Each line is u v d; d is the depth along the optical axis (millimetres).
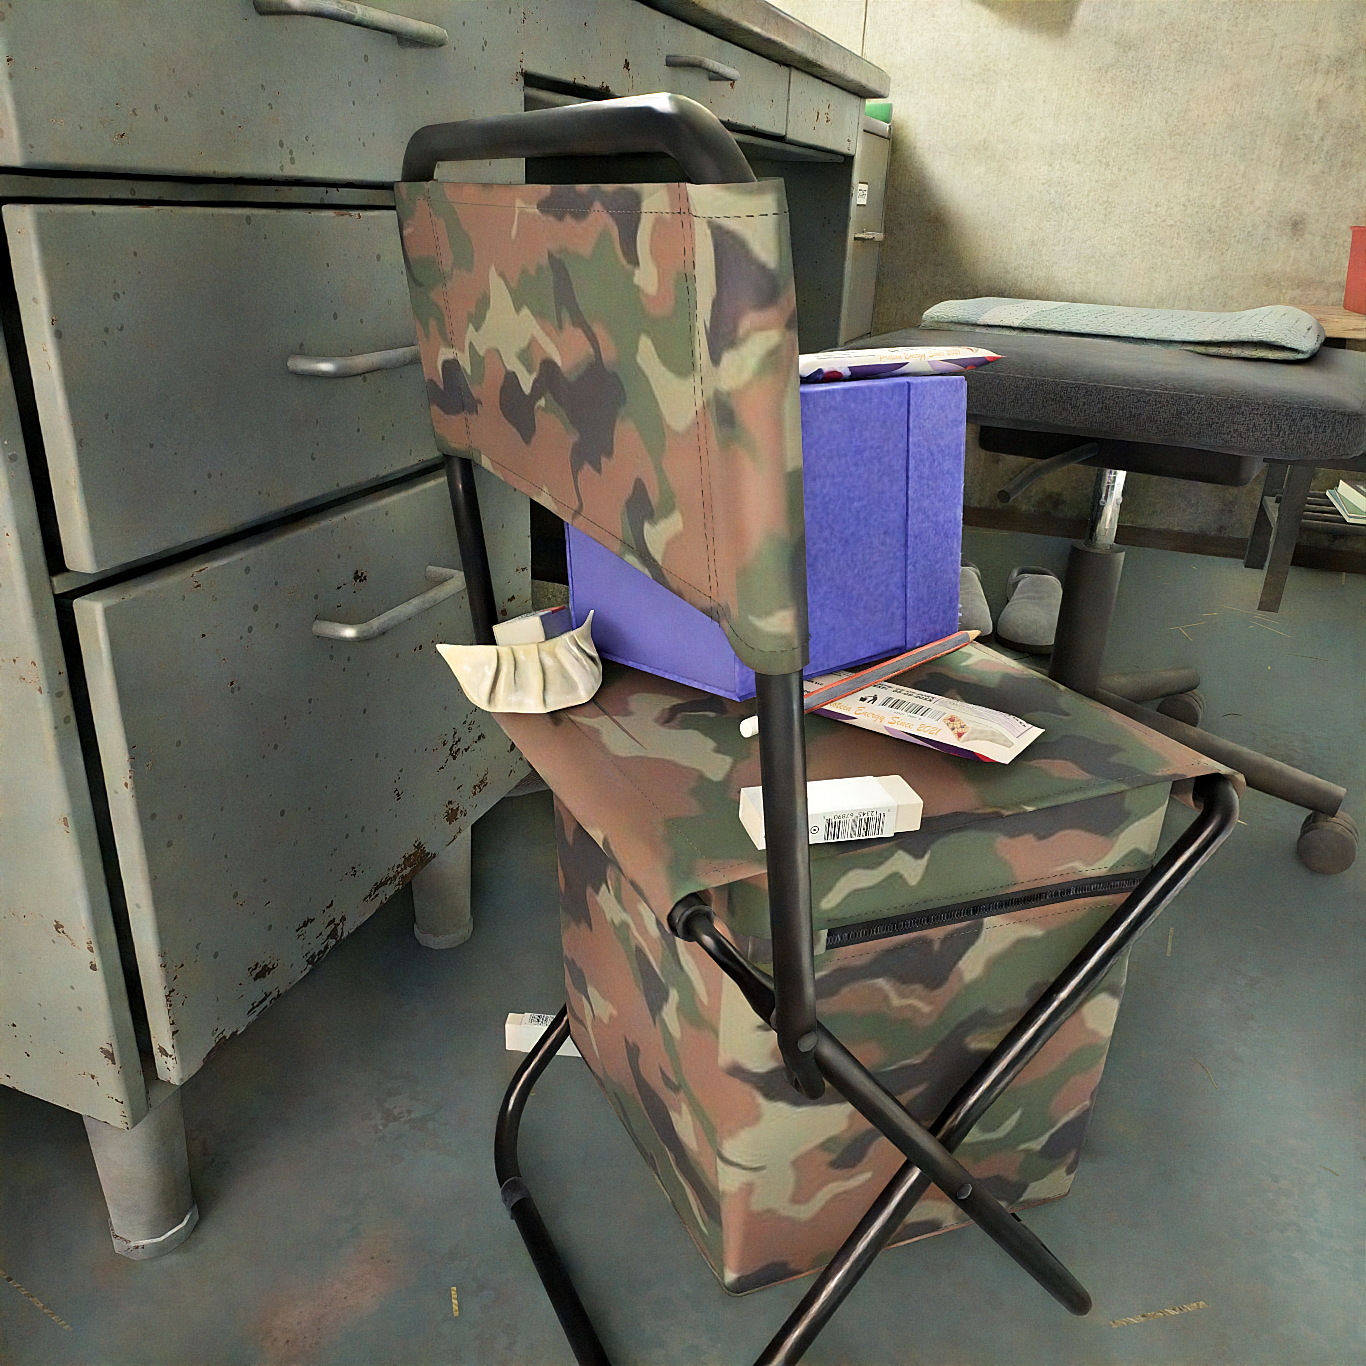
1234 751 1105
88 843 508
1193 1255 677
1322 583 1972
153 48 447
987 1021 510
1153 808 494
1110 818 486
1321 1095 806
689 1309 632
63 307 429
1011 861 475
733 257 277
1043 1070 539
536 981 892
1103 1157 745
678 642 530
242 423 529
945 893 468
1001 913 486
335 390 588
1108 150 1936
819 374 538
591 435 413
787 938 368
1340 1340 629
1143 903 496
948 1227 576
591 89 838
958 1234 685
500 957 918
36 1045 566
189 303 487
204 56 472
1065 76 1920
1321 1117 786
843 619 534
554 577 1412
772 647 320
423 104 617
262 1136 736
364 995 869
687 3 910
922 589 564
